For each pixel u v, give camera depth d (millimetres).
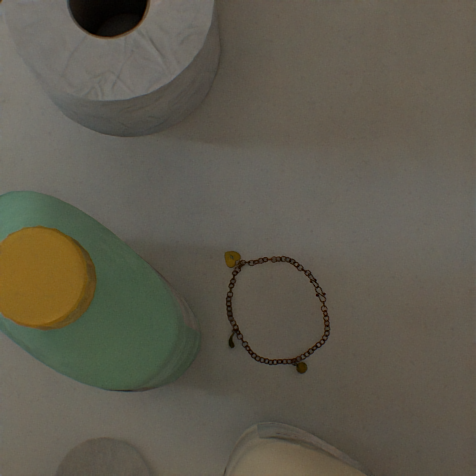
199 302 715
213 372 710
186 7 633
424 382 708
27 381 711
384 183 721
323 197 720
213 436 706
